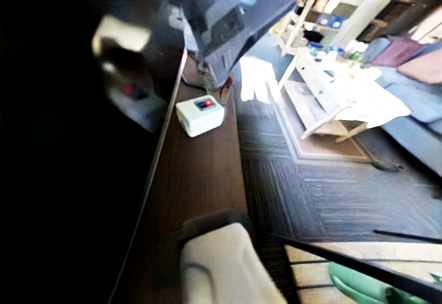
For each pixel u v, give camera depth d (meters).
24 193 0.072
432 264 0.651
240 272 0.068
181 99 0.432
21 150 0.070
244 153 1.055
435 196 1.216
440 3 4.102
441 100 1.262
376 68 1.610
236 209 0.277
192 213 0.255
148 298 0.191
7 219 0.069
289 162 1.109
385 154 1.451
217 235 0.107
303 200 0.938
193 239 0.109
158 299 0.192
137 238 0.220
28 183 0.073
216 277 0.068
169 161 0.303
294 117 1.502
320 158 1.216
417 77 1.486
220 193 0.288
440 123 1.174
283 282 0.669
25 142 0.071
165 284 0.193
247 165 0.997
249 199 0.853
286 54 2.648
